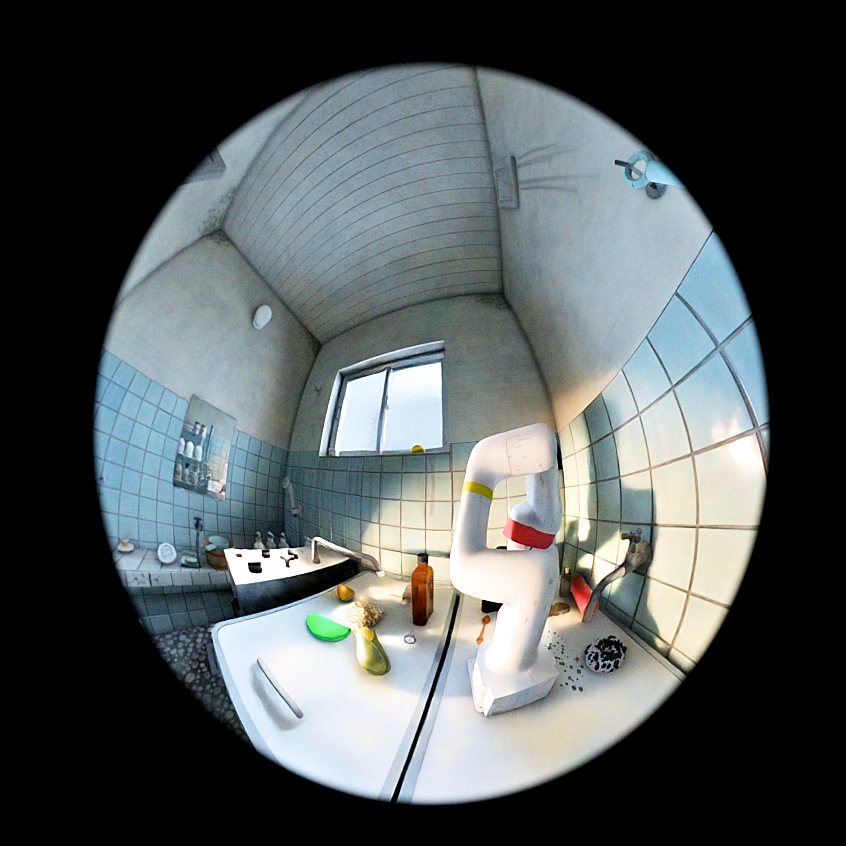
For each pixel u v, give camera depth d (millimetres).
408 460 694
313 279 672
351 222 380
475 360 766
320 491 769
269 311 539
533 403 628
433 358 971
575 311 276
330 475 779
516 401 652
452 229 511
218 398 337
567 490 463
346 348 1116
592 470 316
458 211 386
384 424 926
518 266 506
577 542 328
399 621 265
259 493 634
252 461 618
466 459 634
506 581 136
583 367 325
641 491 110
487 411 673
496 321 821
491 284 864
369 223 423
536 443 221
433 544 562
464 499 257
